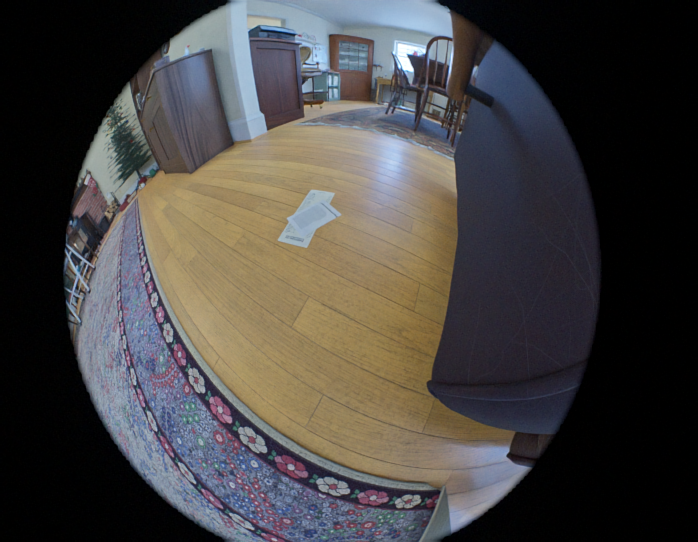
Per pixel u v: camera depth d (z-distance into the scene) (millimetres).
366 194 399
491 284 70
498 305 57
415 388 181
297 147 619
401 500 75
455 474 80
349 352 214
